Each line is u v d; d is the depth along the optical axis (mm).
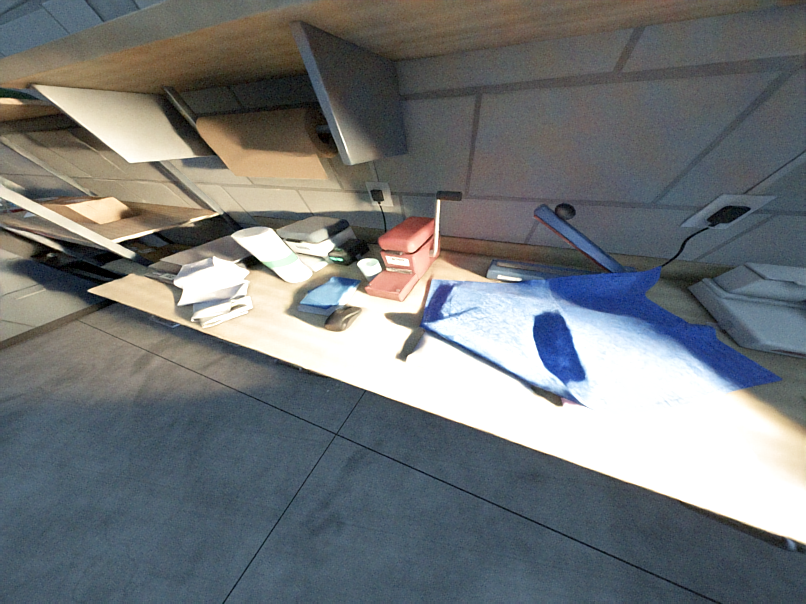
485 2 196
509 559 656
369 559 665
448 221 620
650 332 382
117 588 636
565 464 836
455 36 264
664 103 307
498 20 229
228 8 205
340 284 543
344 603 604
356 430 955
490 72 332
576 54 292
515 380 325
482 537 693
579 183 430
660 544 670
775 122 292
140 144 525
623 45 275
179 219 862
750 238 426
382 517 737
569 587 613
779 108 281
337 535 707
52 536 725
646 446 263
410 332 425
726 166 345
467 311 445
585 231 518
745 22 239
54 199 893
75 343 1428
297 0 187
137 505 781
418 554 670
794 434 268
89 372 1243
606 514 726
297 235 569
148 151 539
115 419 1026
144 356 1323
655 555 654
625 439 270
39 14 456
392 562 659
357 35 251
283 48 280
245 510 761
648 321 391
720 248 460
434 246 543
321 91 262
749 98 282
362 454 883
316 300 493
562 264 614
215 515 753
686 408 285
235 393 1112
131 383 1177
